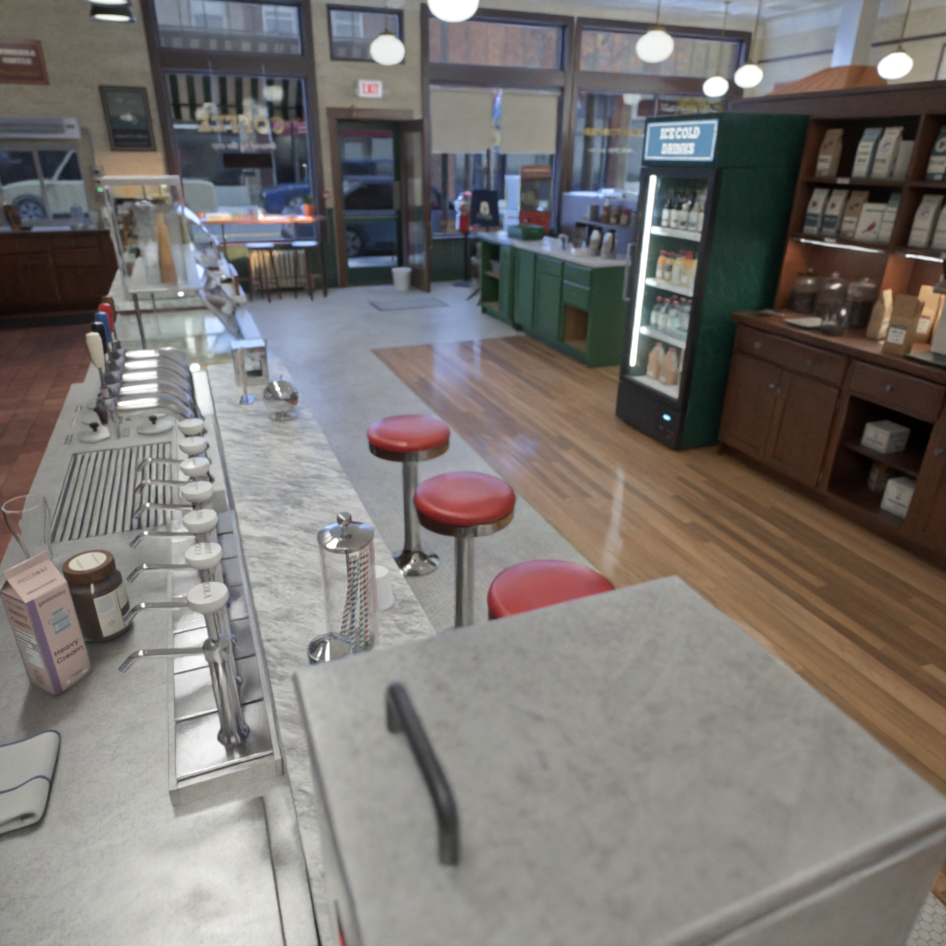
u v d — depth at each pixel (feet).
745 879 0.932
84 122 25.540
